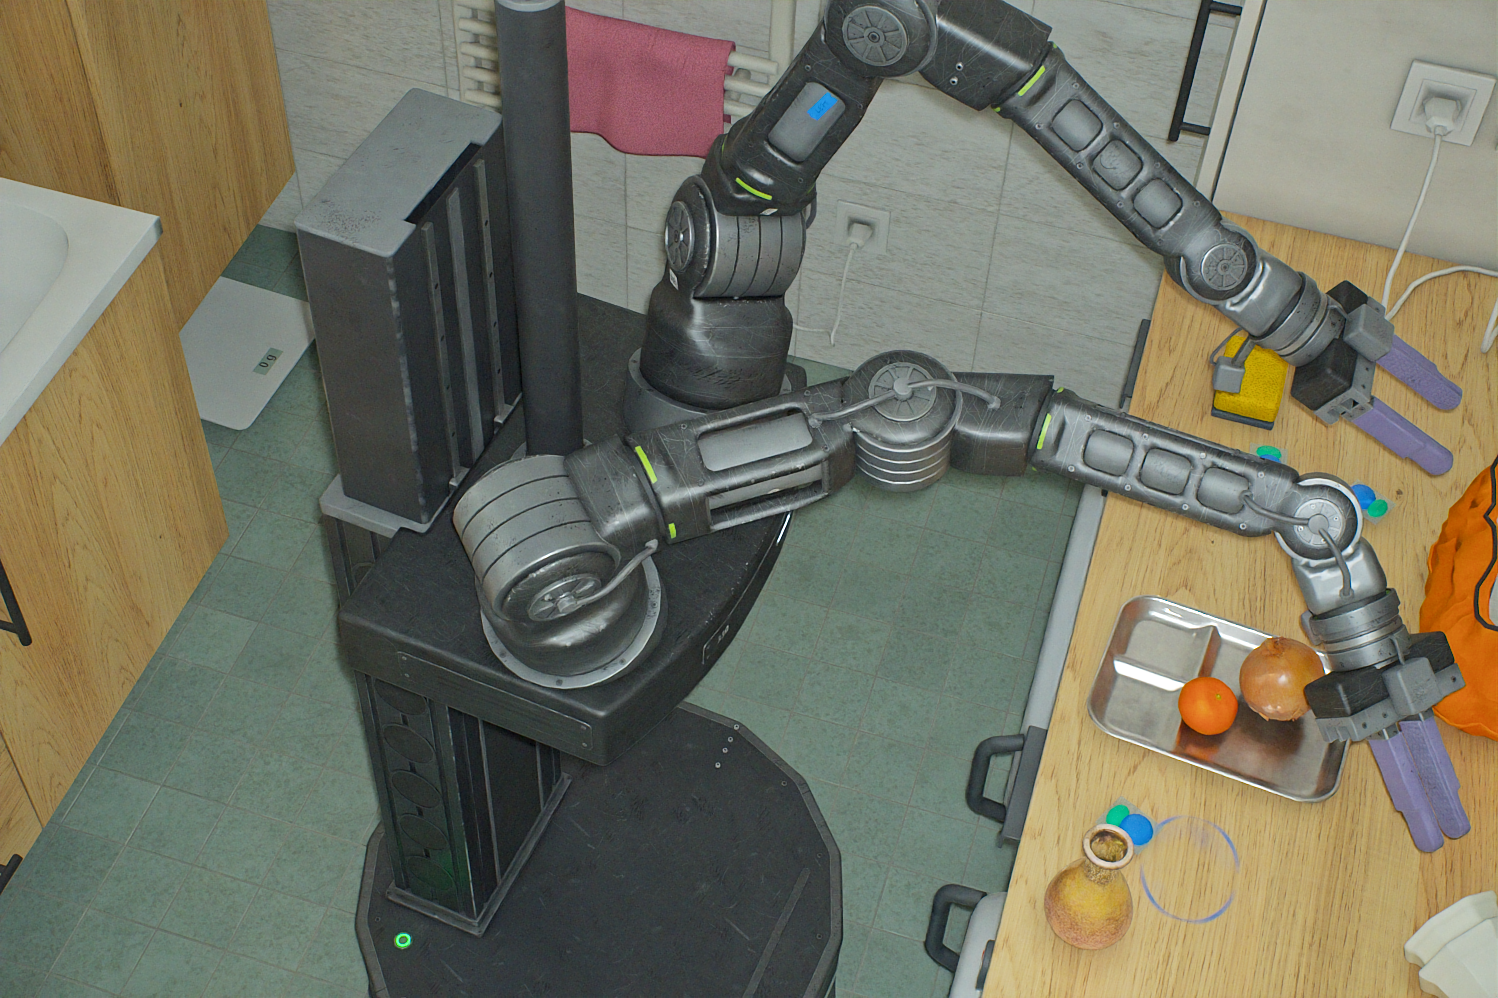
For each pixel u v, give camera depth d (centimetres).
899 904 266.8
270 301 334.6
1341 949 163.2
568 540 151.3
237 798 273.7
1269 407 199.2
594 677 167.5
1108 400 319.5
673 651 170.9
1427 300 215.2
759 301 182.0
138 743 278.9
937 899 210.7
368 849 240.6
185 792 274.2
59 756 234.1
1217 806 171.8
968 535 309.8
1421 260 219.4
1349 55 205.1
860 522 310.9
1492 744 177.2
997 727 286.2
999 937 162.8
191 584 257.5
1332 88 208.5
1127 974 161.0
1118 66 273.5
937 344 321.9
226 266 310.7
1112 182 159.3
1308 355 164.1
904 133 293.0
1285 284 161.7
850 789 278.6
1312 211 220.5
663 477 154.4
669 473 154.6
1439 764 154.2
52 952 257.5
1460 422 203.3
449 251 166.4
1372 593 151.6
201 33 284.9
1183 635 183.8
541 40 144.6
